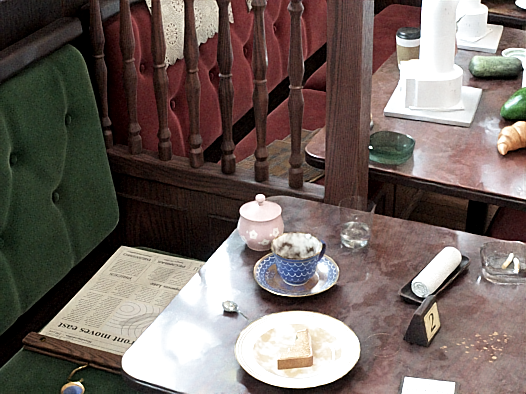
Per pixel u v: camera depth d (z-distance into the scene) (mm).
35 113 1880
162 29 1982
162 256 2121
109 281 2035
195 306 1605
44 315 2060
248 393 1412
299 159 1976
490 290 1622
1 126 1789
